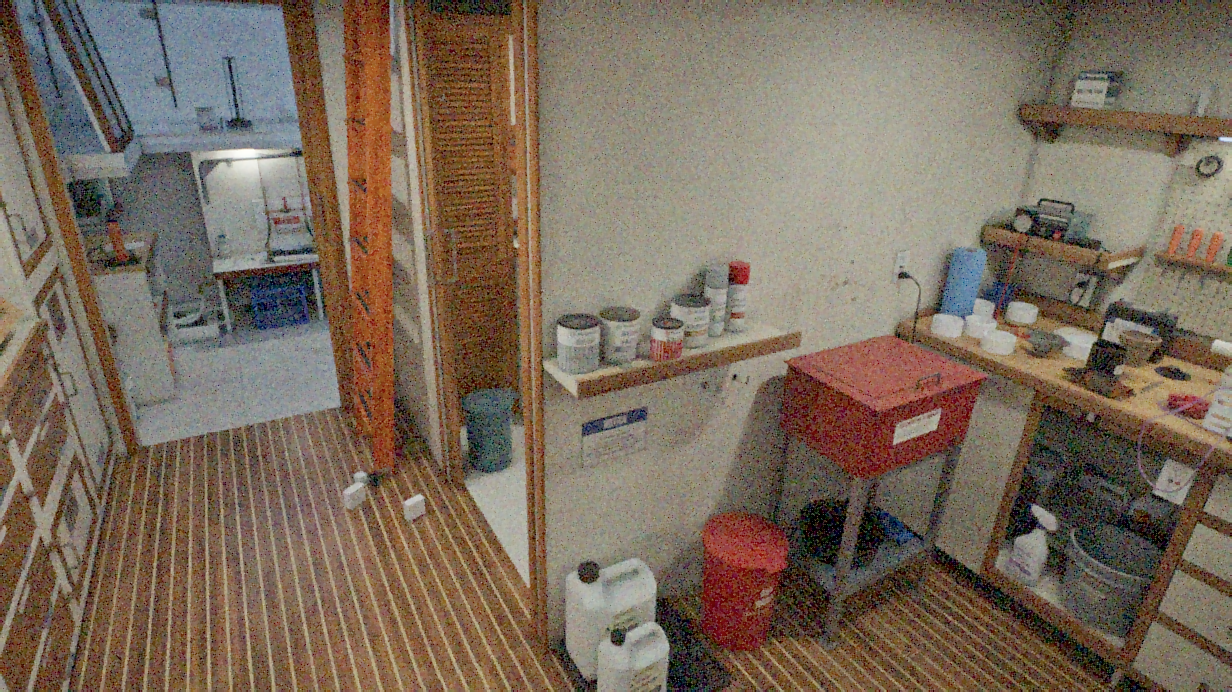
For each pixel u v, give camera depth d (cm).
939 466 246.0
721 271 183.8
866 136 205.0
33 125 251.9
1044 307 257.7
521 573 246.2
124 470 298.6
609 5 149.6
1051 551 246.6
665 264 183.2
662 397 200.3
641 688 184.9
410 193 267.1
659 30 157.8
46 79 397.9
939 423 201.8
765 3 170.0
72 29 308.1
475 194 304.3
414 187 259.8
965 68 217.0
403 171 271.1
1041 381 204.4
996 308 262.4
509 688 200.9
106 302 329.6
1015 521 252.5
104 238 379.8
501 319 333.0
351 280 303.5
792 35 177.7
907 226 230.4
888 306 241.0
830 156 200.3
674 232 180.9
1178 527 182.0
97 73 325.9
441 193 243.8
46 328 223.8
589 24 148.8
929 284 249.0
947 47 209.3
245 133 406.0
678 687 198.8
